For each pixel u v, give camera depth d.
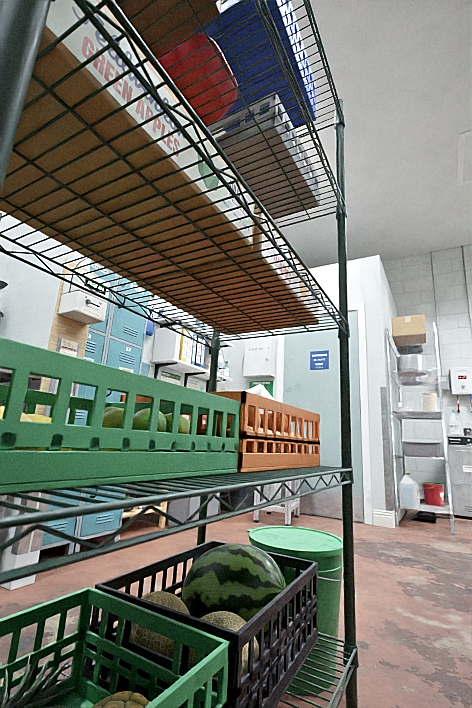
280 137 0.841
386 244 4.844
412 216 4.242
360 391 3.401
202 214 0.536
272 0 0.859
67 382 0.299
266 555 0.772
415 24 2.342
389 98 2.842
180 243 0.618
